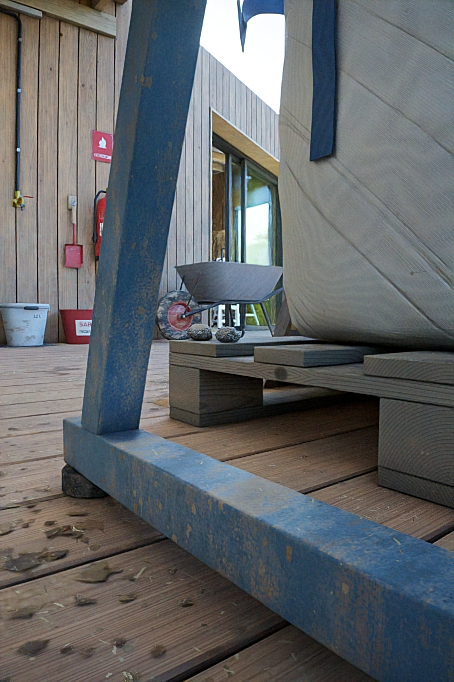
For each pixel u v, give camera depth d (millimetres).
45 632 271
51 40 3195
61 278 3338
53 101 3232
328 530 246
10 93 3055
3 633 268
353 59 633
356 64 630
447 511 449
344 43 647
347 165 650
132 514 445
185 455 382
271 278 3656
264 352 665
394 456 503
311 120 708
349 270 665
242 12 823
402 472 497
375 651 200
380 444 517
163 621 285
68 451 505
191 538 316
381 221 617
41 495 489
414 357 505
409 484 490
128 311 419
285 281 814
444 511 449
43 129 3203
